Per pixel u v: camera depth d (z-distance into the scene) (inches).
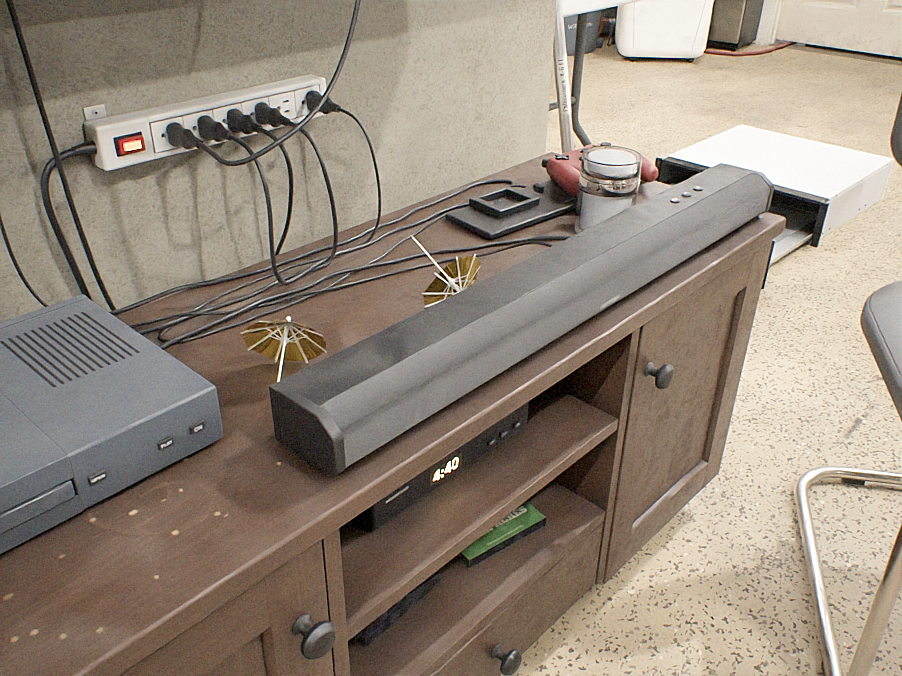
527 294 34.33
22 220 36.09
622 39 170.64
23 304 37.46
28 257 36.86
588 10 70.92
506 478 37.95
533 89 58.59
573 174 47.98
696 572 53.55
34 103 34.74
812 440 65.38
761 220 47.37
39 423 26.58
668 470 50.73
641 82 159.47
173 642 24.12
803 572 53.69
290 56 42.94
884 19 173.14
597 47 183.57
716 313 47.07
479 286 34.90
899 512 58.57
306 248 43.69
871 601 51.77
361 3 45.03
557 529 43.87
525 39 56.01
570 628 49.67
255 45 41.24
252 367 33.92
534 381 33.40
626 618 50.35
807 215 102.07
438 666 37.28
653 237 39.60
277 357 34.12
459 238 44.96
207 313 37.09
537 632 44.18
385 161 50.58
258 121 41.09
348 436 27.31
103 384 28.46
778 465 62.74
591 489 45.28
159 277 42.00
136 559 24.96
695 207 42.52
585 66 170.18
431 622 38.64
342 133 47.31
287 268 41.46
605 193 43.45
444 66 51.34
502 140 58.12
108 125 36.05
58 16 34.22
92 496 26.44
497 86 55.65
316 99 42.58
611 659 47.86
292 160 45.42
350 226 50.40
